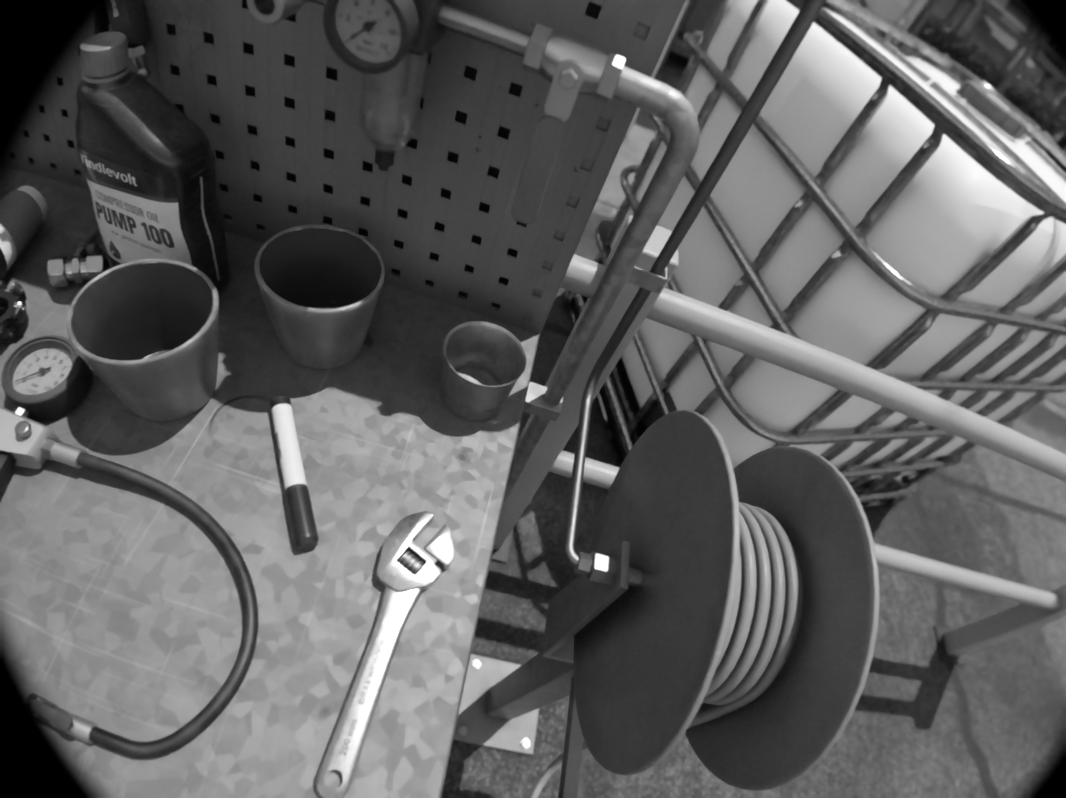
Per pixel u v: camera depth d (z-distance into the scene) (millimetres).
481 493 474
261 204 521
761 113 1082
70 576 327
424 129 445
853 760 1313
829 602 413
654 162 1470
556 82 329
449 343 492
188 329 436
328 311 416
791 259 1023
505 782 1057
